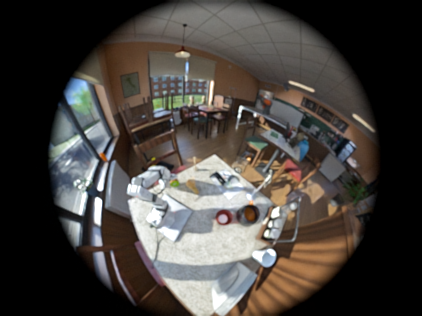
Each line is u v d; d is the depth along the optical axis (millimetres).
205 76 2033
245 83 3247
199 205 388
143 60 721
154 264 136
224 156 1805
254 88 3882
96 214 202
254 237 278
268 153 2104
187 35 600
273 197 1186
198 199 410
